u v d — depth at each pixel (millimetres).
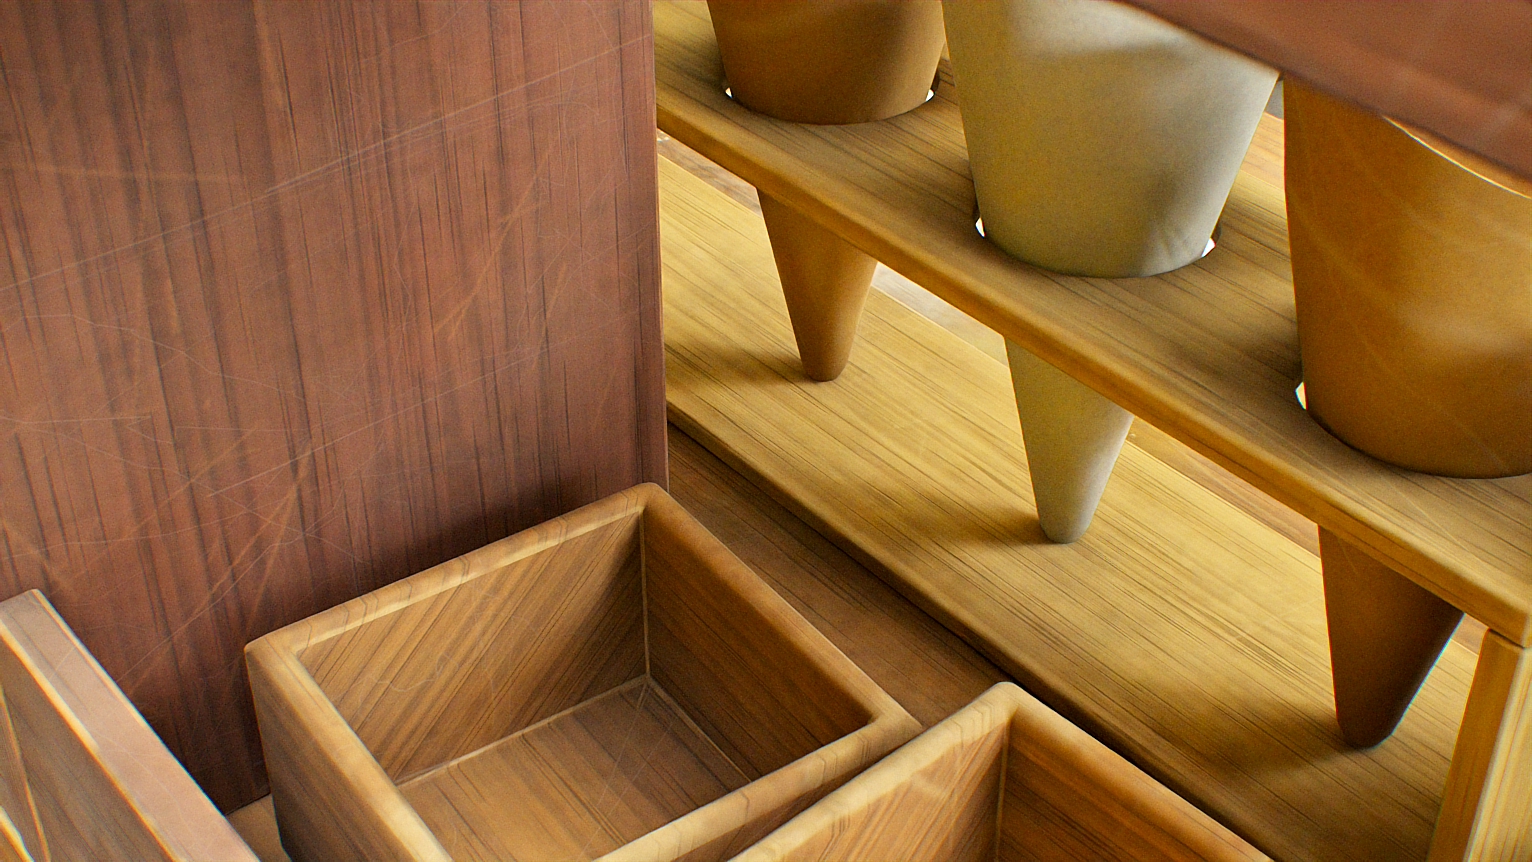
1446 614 485
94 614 464
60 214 414
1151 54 464
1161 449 644
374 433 492
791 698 481
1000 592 576
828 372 657
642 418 548
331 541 499
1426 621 485
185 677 489
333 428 483
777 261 634
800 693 476
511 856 495
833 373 658
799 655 470
